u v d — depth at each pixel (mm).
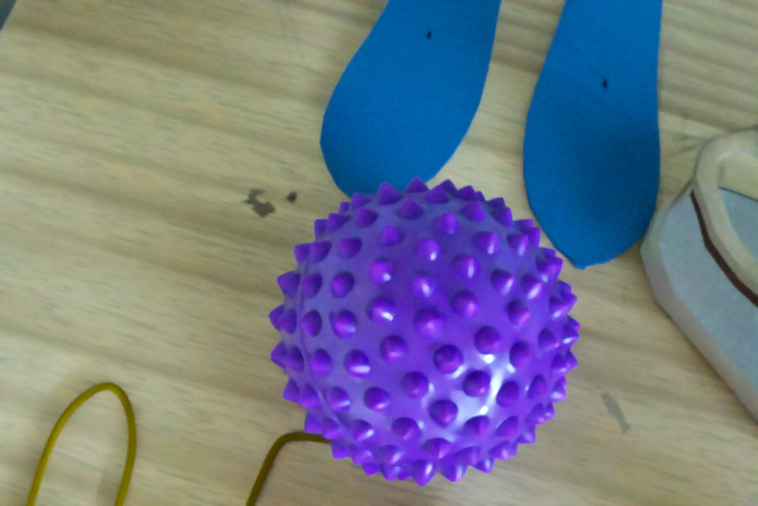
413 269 291
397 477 332
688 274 378
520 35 431
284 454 363
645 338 385
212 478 359
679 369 381
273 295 384
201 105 412
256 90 415
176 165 402
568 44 427
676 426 373
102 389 366
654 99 420
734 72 430
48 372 370
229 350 376
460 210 306
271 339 378
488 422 295
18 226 390
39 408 365
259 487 356
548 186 403
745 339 370
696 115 421
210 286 385
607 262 396
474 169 407
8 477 355
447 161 406
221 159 404
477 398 291
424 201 310
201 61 419
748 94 427
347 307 294
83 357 372
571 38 428
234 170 402
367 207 316
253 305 383
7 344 373
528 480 364
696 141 417
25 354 372
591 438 370
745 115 423
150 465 360
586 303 389
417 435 296
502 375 292
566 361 319
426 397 289
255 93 415
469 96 415
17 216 391
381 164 403
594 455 368
